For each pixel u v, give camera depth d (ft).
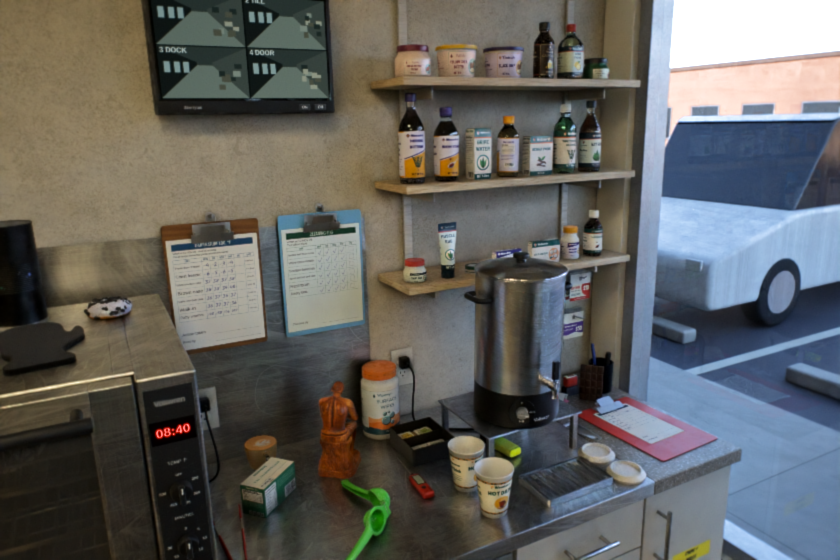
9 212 4.467
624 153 6.562
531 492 4.974
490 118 6.151
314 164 5.426
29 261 4.011
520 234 6.610
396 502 4.917
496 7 5.932
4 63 4.279
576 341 7.304
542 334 5.061
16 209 4.483
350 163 5.576
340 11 5.261
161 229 4.914
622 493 4.975
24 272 3.986
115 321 4.137
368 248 5.827
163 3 4.460
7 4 4.221
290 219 5.377
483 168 5.566
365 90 5.503
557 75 5.907
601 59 5.944
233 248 5.200
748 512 9.550
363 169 5.645
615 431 5.937
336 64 5.337
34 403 2.969
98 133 4.623
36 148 4.464
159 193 4.899
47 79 4.411
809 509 9.592
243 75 4.808
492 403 5.287
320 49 5.039
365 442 5.852
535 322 5.012
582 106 6.644
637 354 7.014
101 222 4.753
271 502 4.798
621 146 6.586
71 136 4.548
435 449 5.475
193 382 3.303
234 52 4.745
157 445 3.277
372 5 5.377
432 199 5.418
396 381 5.857
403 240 5.969
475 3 5.823
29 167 4.468
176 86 4.608
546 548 4.816
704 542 5.784
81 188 4.645
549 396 5.266
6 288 3.937
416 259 5.544
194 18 4.572
